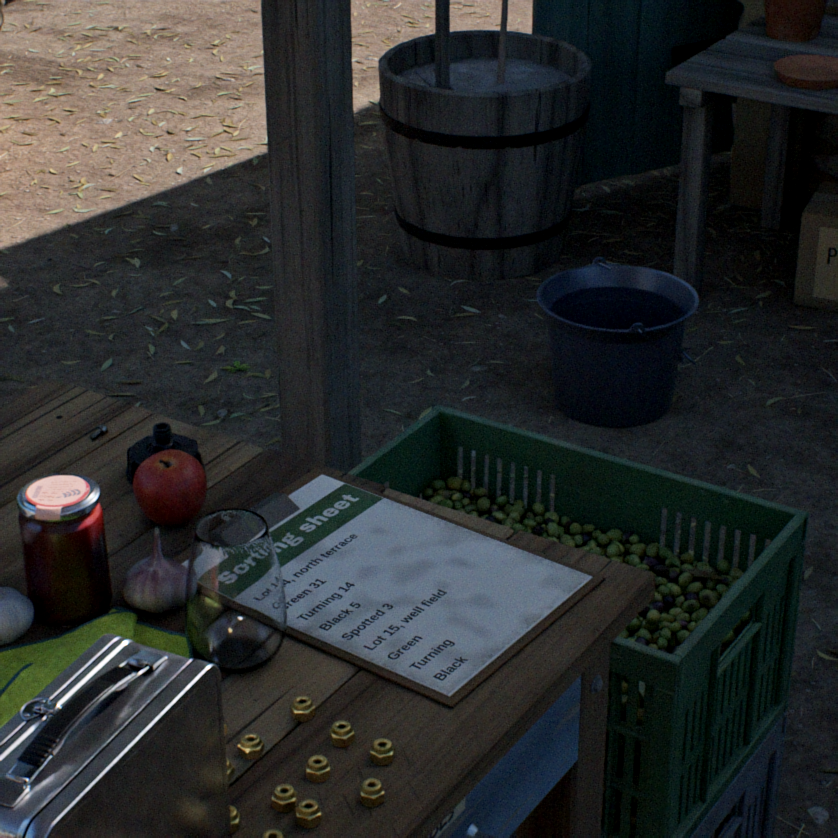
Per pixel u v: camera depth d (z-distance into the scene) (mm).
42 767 1140
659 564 2305
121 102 5391
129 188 4794
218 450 1808
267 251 4420
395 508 1701
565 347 3607
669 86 4742
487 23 6073
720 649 2136
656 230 4529
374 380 3834
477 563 1619
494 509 2415
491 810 1488
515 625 1536
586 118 4225
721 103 4859
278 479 1758
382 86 4191
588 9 4515
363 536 1659
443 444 2478
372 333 4032
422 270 4325
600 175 4741
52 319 4101
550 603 1565
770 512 2241
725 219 4594
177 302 4178
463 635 1524
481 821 1476
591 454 2352
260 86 5511
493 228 4191
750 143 4587
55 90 5485
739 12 4765
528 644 1521
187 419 3692
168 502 1648
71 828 1112
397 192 4284
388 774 1376
